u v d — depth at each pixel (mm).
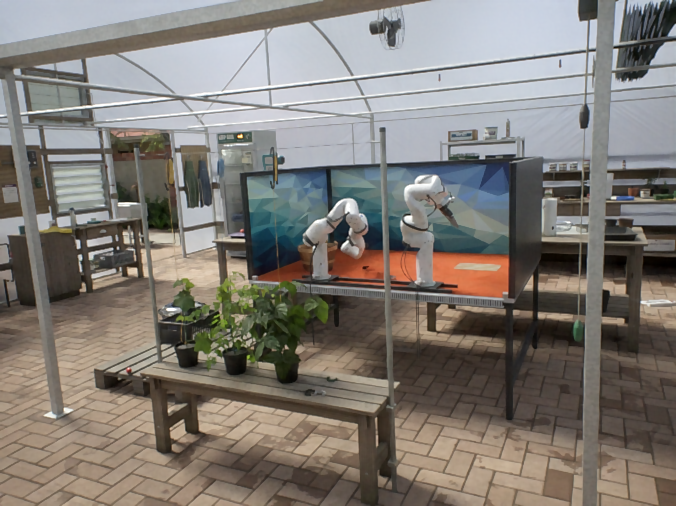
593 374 1981
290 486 2538
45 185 6485
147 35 2508
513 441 2833
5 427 3290
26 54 2857
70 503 2511
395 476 2439
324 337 4580
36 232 3223
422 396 3392
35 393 3751
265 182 3811
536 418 3059
